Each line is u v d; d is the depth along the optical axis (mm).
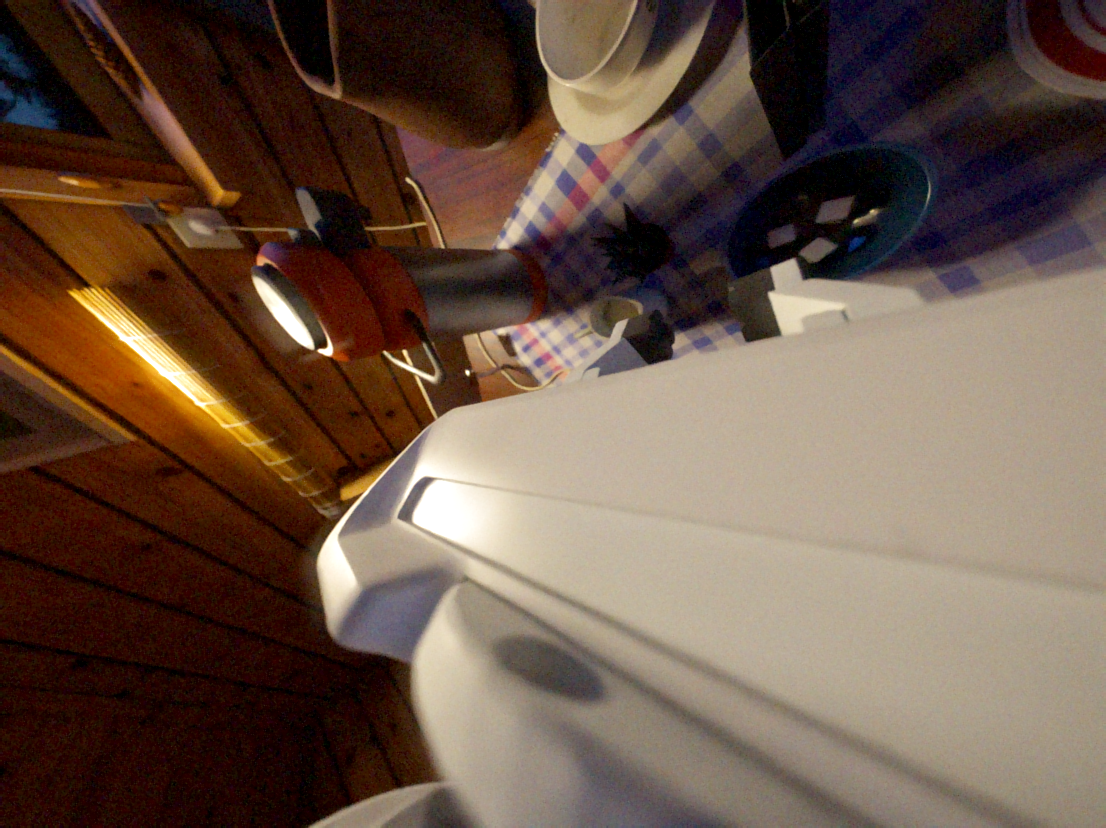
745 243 231
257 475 796
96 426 557
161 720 812
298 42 215
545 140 292
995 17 142
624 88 231
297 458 797
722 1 185
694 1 183
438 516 68
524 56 255
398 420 1065
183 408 648
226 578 825
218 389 623
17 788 566
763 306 67
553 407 67
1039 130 151
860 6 160
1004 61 146
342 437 933
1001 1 139
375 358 926
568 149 284
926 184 155
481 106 251
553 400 69
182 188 542
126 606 689
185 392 607
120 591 683
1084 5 124
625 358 92
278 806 975
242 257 636
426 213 452
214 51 526
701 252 268
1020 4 130
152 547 688
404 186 822
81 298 476
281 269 207
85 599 636
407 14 189
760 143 209
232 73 550
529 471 56
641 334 86
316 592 1055
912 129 171
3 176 424
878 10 157
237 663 930
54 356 510
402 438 1104
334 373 852
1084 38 127
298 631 1055
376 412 990
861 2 159
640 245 233
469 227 416
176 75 505
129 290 502
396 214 831
